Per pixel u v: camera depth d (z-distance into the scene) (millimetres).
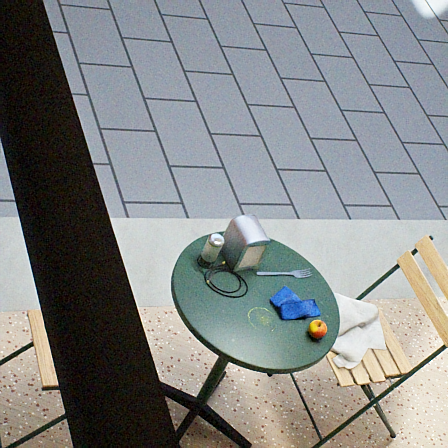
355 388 4395
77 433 267
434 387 4552
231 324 3411
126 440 259
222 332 3374
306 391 4294
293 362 3387
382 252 5059
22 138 326
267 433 4081
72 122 335
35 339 3451
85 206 308
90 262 293
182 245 4638
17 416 3762
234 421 4068
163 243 4607
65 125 331
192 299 3430
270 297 3555
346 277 4850
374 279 4905
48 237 300
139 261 4485
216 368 3793
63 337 282
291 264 3702
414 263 3917
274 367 3346
